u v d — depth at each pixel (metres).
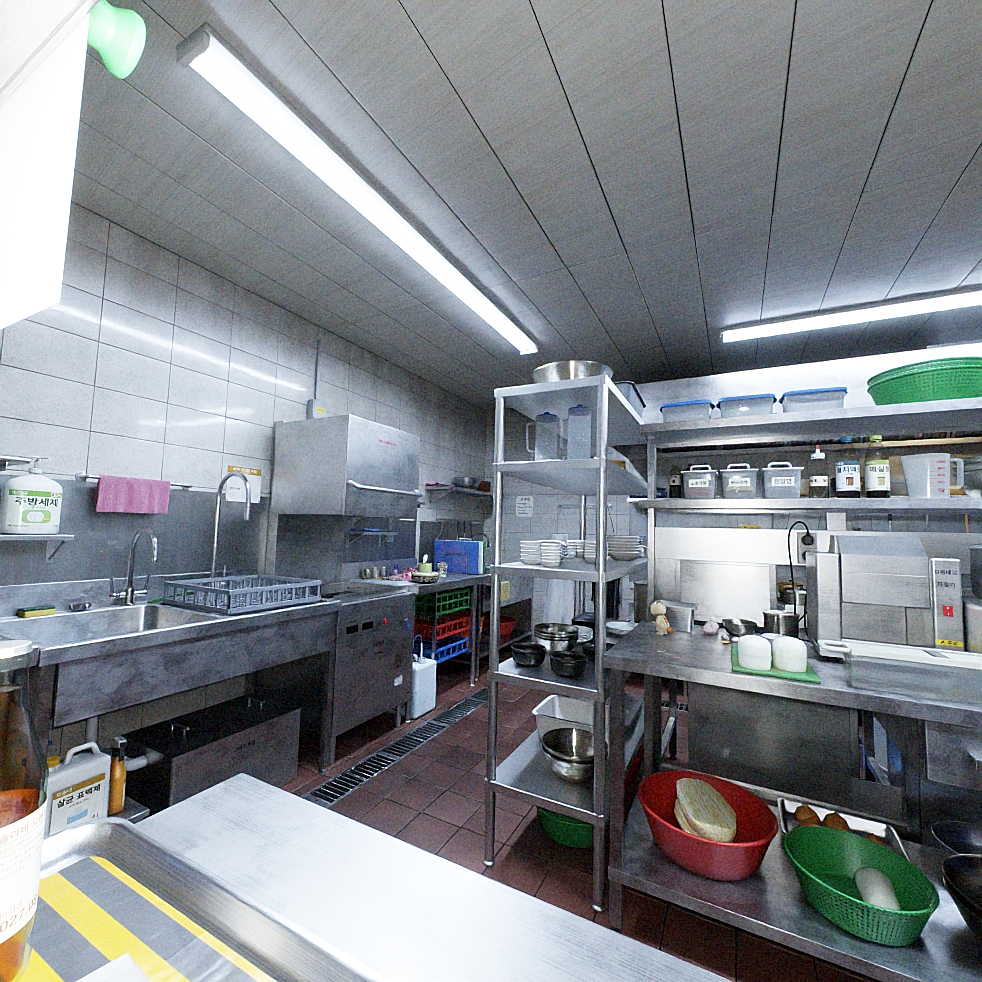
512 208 1.976
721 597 2.019
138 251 2.230
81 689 1.457
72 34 0.109
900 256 2.238
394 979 0.347
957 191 1.814
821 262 2.303
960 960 1.157
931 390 1.576
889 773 2.048
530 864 1.732
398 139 1.641
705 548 1.990
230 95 1.428
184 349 2.411
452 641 4.298
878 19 1.222
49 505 1.826
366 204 1.937
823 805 1.762
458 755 2.549
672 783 1.753
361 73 1.405
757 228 2.063
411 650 2.995
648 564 2.089
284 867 0.457
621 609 4.461
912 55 1.313
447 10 1.228
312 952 0.334
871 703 1.165
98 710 1.495
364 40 1.310
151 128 1.622
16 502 1.747
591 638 2.279
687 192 1.858
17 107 0.123
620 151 1.666
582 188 1.850
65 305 1.983
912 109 1.474
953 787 1.667
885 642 1.586
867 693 1.176
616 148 1.654
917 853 1.550
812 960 1.369
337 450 2.529
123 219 2.118
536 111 1.516
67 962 0.338
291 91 1.470
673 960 0.369
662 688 3.751
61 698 1.413
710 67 1.359
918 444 3.455
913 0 1.177
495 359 3.731
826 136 1.581
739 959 1.365
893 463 3.592
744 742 2.012
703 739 2.086
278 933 0.350
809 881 1.286
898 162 1.682
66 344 1.985
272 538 2.795
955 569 1.334
